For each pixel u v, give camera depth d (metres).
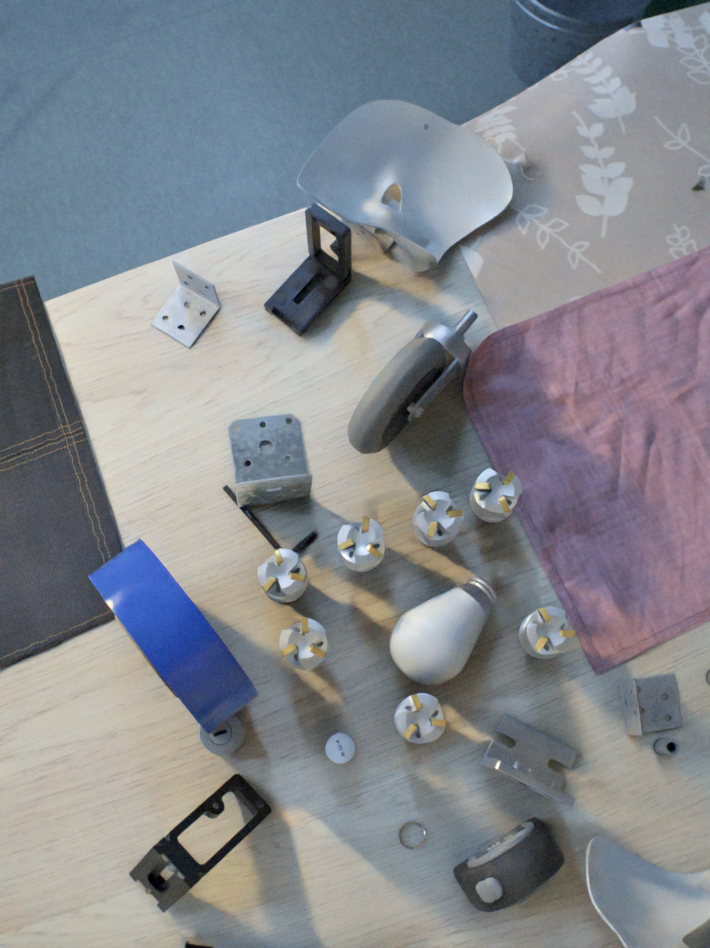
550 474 0.754
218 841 0.684
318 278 0.802
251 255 0.808
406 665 0.676
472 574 0.735
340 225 0.718
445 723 0.649
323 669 0.717
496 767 0.628
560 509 0.746
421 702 0.652
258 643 0.723
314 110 1.884
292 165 1.850
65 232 1.817
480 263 0.803
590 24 1.625
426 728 0.648
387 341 0.786
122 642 0.723
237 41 1.932
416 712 0.662
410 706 0.664
